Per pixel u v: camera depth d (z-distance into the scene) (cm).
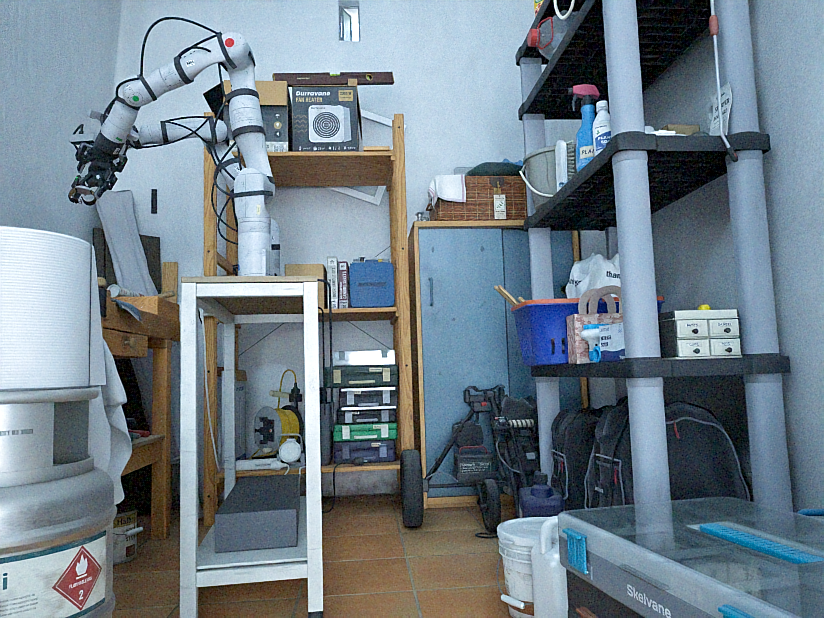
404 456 246.9
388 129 338.2
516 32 350.8
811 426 149.7
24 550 84.0
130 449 131.7
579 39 188.3
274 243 232.5
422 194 336.2
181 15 334.5
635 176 153.2
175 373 286.0
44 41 256.8
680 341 151.0
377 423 281.3
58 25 268.2
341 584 183.3
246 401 317.8
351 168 299.8
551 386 230.3
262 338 319.6
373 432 278.0
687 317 152.3
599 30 184.3
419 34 346.3
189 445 156.2
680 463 157.9
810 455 150.2
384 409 283.3
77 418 106.7
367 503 296.6
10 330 88.5
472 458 248.7
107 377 125.9
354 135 290.3
